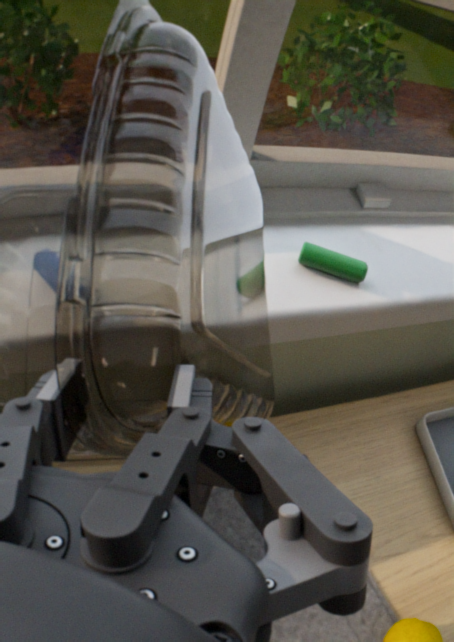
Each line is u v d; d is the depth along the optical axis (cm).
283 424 63.3
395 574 57.7
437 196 67.7
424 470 69.1
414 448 70.6
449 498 65.4
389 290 55.1
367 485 63.8
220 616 6.4
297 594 8.4
